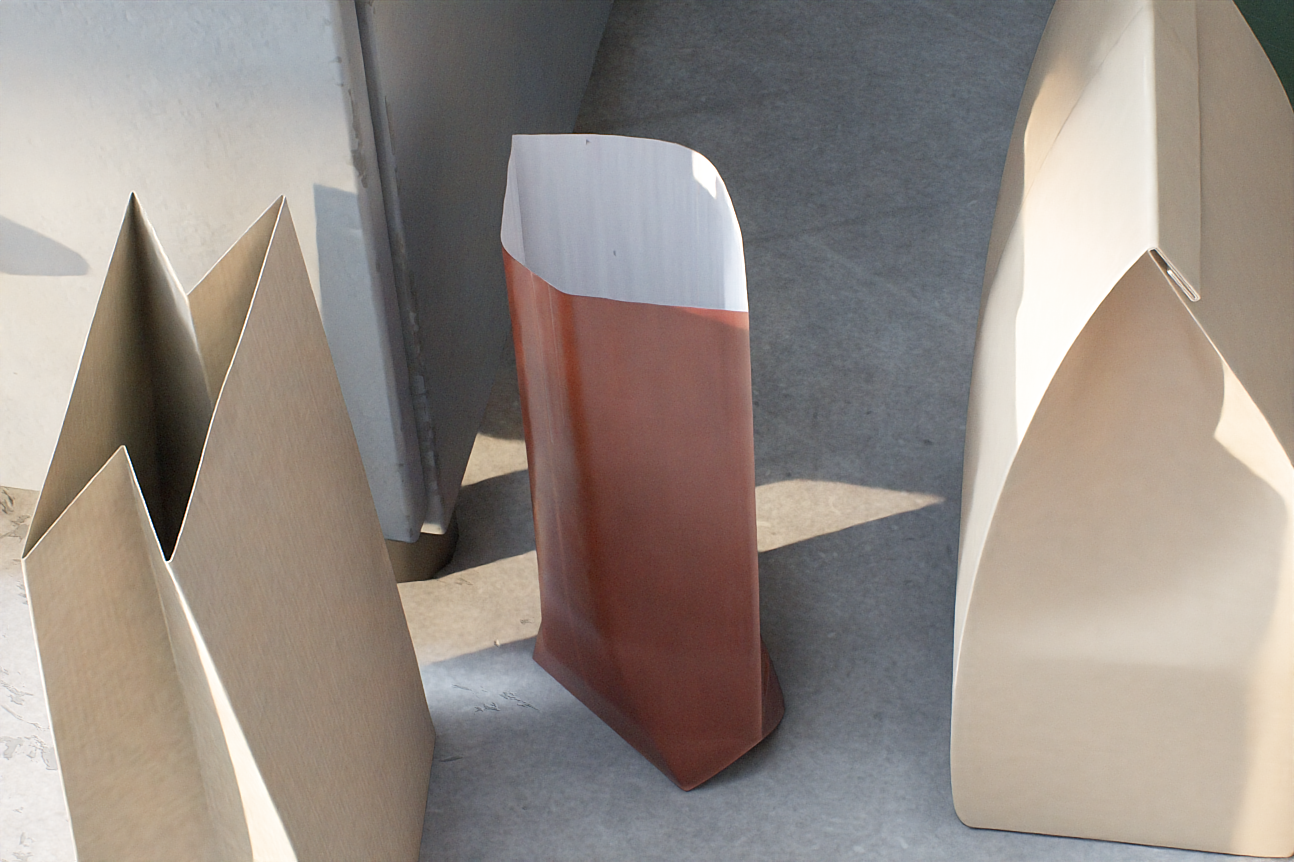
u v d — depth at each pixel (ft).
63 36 2.902
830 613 3.583
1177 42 2.914
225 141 2.958
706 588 3.222
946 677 3.519
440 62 3.143
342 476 3.098
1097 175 2.868
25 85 2.960
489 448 3.763
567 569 3.286
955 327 3.848
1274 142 3.153
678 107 4.114
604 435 3.083
